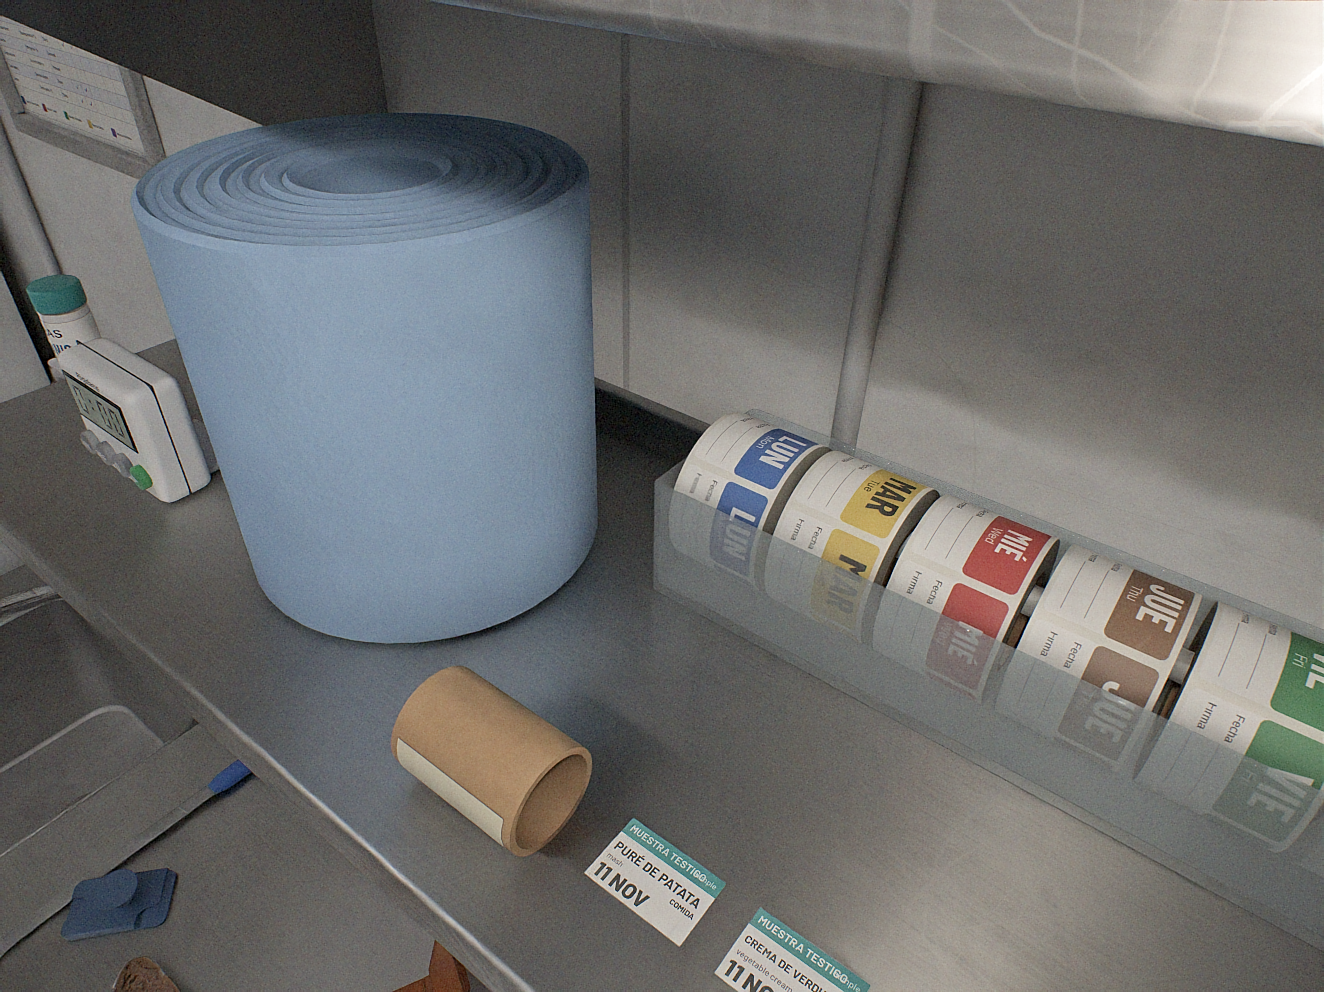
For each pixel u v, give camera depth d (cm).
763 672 42.1
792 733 39.3
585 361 42.0
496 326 35.3
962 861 34.5
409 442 36.2
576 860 34.3
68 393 61.4
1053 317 40.5
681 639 43.7
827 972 31.0
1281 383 36.1
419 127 44.2
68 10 45.1
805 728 39.5
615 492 53.3
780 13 9.0
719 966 31.1
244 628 43.8
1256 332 35.8
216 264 32.0
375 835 35.0
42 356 139.6
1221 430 38.4
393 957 86.9
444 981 79.3
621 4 10.1
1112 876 34.1
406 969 86.0
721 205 48.7
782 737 39.1
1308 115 6.9
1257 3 6.7
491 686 36.1
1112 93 7.6
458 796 33.3
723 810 36.1
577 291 39.1
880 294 44.1
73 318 56.2
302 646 42.9
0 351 126.0
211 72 51.7
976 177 39.7
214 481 53.5
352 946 87.7
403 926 89.3
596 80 49.9
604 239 55.2
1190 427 39.1
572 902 32.9
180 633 43.5
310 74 56.5
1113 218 37.1
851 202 43.9
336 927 89.1
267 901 91.2
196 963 86.1
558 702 40.4
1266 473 38.1
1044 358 41.7
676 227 51.3
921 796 36.8
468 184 37.4
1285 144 32.5
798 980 30.8
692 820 35.7
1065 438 42.9
